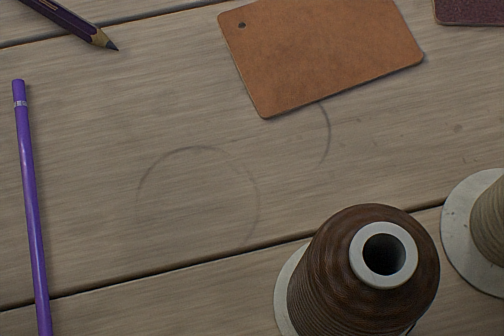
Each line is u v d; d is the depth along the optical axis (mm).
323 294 327
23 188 431
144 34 469
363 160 447
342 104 458
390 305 320
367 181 443
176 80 460
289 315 405
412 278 321
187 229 432
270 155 447
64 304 417
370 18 473
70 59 463
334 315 327
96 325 414
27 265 423
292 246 430
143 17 476
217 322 416
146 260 426
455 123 455
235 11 472
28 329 413
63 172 440
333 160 446
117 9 474
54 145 445
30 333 412
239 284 423
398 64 463
